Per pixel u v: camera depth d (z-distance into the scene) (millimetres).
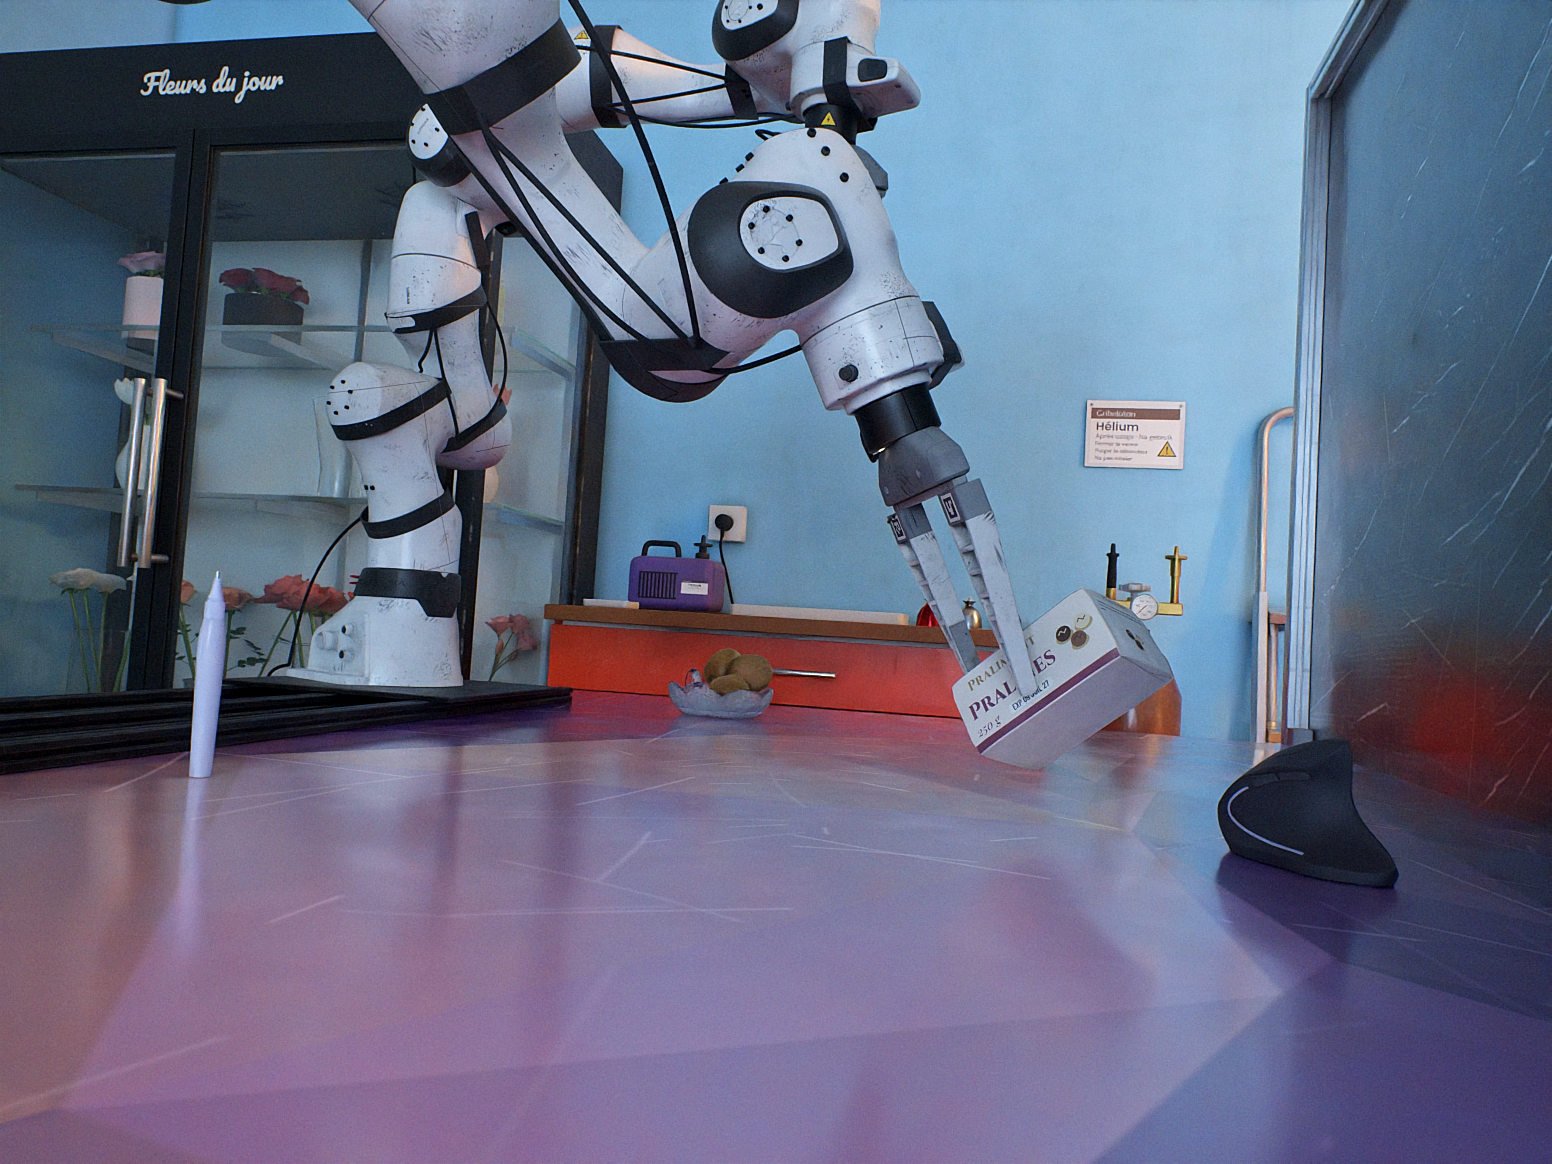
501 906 438
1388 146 1308
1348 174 1467
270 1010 312
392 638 1266
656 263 668
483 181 695
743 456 2536
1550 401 877
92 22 2670
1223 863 625
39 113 2216
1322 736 1454
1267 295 2326
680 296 654
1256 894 548
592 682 2049
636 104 1232
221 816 582
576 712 1360
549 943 392
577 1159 237
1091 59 2432
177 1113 247
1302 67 2341
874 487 2470
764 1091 278
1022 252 2436
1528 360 919
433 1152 236
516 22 602
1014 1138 260
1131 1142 262
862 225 692
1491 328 995
